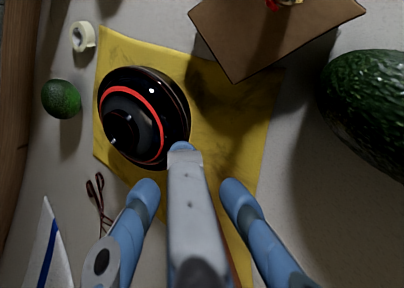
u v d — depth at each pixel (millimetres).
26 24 447
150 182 148
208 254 60
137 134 181
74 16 384
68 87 334
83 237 372
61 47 413
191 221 67
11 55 432
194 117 239
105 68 331
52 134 451
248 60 166
